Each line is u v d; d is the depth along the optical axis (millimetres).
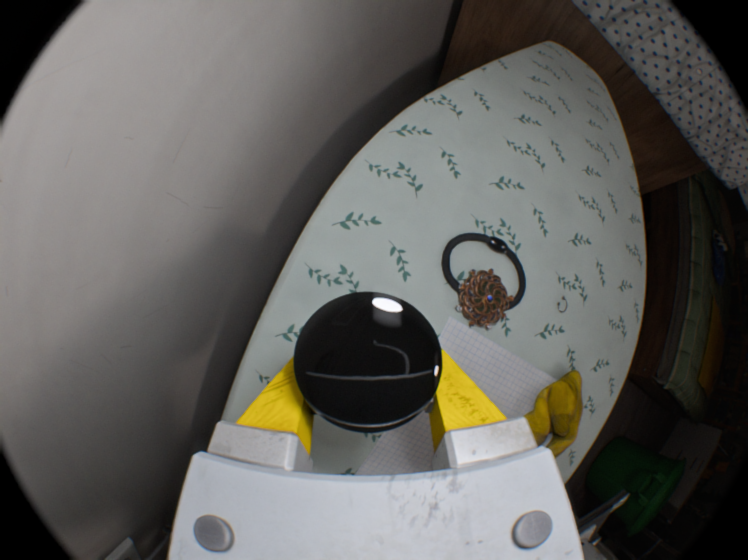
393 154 180
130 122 53
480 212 180
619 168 186
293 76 134
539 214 181
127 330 103
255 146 151
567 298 180
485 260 179
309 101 174
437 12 237
